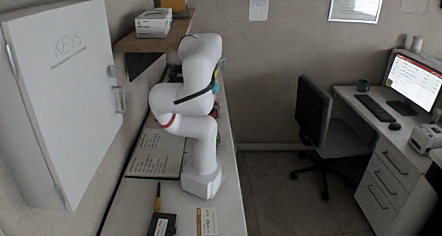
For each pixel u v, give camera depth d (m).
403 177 1.200
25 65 0.283
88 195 0.632
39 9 0.347
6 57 0.269
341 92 1.892
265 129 2.237
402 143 1.260
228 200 0.784
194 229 0.686
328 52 1.911
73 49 0.402
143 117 1.243
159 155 0.974
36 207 0.389
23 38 0.278
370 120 1.499
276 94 2.080
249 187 1.915
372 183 1.478
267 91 2.068
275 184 1.938
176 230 0.682
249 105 2.130
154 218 0.698
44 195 0.372
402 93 1.623
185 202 0.777
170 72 1.740
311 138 1.681
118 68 0.881
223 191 0.820
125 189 0.822
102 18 0.518
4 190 0.337
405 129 1.386
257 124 2.214
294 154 2.276
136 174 0.871
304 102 1.750
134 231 0.674
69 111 0.390
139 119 1.167
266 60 1.949
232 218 0.720
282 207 1.726
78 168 0.414
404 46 1.870
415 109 1.611
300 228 1.555
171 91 0.574
